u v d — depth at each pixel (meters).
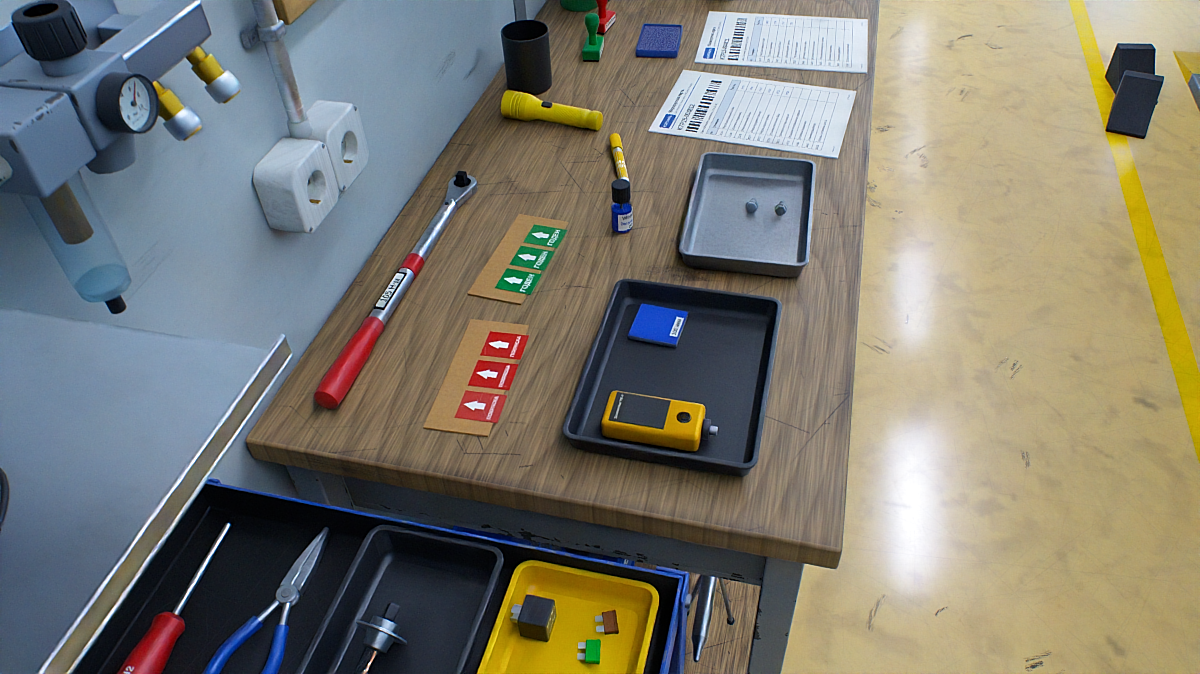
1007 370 2.246
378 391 1.042
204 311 0.911
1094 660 1.698
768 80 1.529
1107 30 3.539
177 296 0.867
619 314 1.114
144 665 0.715
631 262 1.193
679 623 0.745
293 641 0.753
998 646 1.726
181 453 0.463
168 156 0.828
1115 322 2.353
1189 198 2.727
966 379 2.230
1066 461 2.036
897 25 3.649
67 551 0.422
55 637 0.390
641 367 1.048
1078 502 1.955
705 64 1.585
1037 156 2.925
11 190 0.605
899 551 1.886
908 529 1.924
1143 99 2.999
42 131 0.591
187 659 0.746
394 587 0.784
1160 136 2.979
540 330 1.105
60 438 0.474
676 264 1.186
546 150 1.403
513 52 1.477
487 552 0.772
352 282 1.206
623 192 1.192
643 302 1.129
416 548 0.795
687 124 1.437
